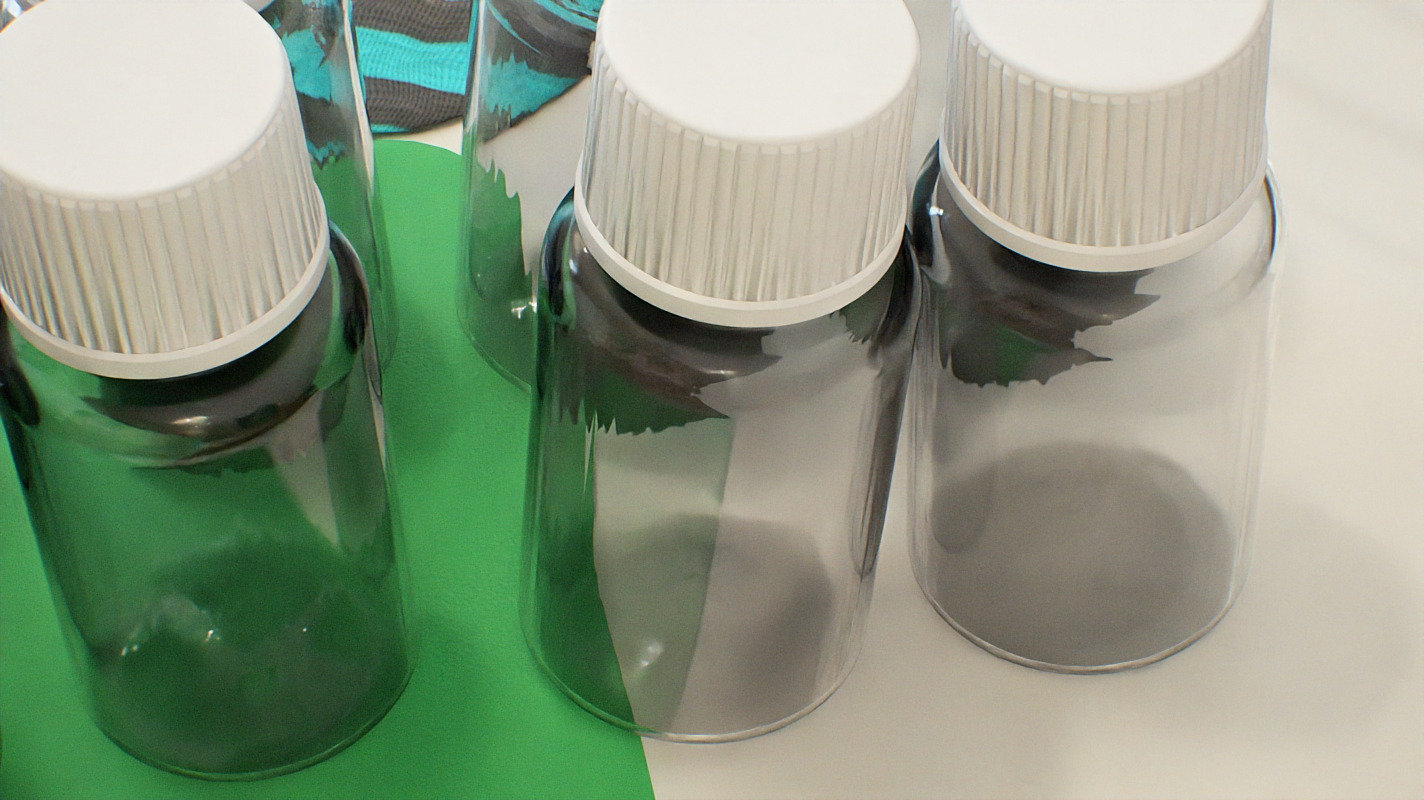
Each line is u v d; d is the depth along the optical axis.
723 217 0.382
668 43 0.382
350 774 0.436
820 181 0.380
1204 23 0.386
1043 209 0.395
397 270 0.484
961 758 0.439
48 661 0.448
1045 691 0.444
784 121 0.377
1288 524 0.458
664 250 0.387
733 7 0.387
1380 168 0.493
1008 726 0.441
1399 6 0.512
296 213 0.388
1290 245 0.486
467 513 0.459
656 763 0.440
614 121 0.383
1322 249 0.485
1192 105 0.384
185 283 0.381
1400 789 0.434
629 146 0.382
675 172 0.380
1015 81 0.385
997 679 0.446
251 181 0.378
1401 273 0.482
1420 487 0.461
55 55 0.384
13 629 0.452
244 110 0.378
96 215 0.373
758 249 0.384
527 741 0.438
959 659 0.448
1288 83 0.504
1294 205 0.490
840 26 0.386
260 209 0.381
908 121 0.386
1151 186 0.390
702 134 0.376
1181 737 0.439
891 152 0.385
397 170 0.495
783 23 0.386
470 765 0.436
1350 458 0.464
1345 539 0.456
